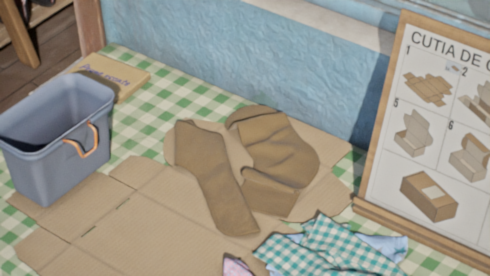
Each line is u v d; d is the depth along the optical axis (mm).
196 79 2154
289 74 2022
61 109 1940
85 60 2194
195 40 2139
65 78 1934
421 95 1730
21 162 1816
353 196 1868
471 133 1691
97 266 1761
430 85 1717
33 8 3645
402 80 1745
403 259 1752
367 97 1926
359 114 1962
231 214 1831
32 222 1853
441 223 1751
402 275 1701
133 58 2221
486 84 1661
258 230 1799
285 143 1972
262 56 2042
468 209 1718
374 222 1821
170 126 2042
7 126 1853
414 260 1749
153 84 2148
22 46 3469
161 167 1947
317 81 1985
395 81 1752
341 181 1899
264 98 2103
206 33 2107
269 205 1854
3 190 1920
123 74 2150
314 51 1948
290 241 1762
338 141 1983
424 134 1740
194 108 2082
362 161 1943
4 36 3520
